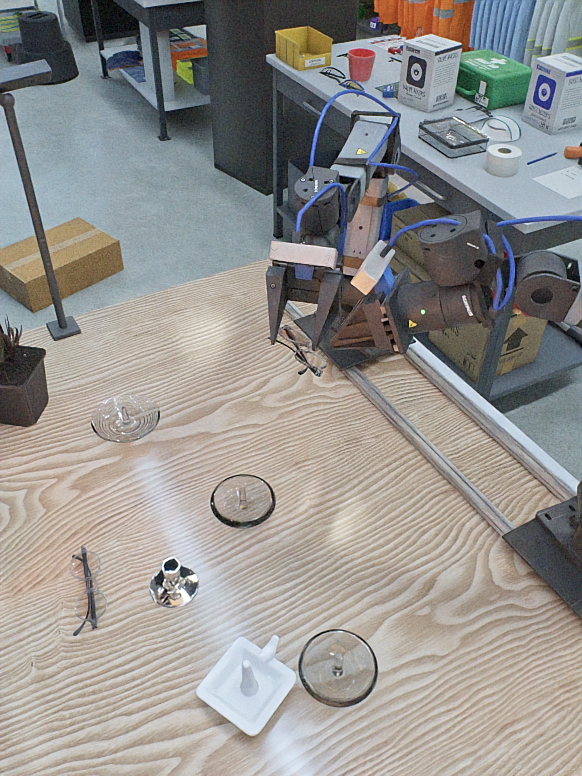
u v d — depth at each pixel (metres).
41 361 1.309
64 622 1.044
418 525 1.178
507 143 2.337
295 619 1.050
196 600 1.072
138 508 1.200
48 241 3.190
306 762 0.902
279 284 0.992
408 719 0.943
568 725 0.939
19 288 3.021
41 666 0.994
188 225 3.622
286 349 1.519
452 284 0.821
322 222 1.010
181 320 1.593
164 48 4.167
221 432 1.334
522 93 2.566
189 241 3.505
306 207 0.969
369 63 2.704
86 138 4.412
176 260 3.375
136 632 1.033
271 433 1.333
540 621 1.050
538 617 1.055
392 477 1.255
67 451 1.296
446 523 1.182
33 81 1.234
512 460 1.287
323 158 3.326
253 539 1.155
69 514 1.190
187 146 4.335
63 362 1.482
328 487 1.237
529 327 2.414
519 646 1.021
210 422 1.354
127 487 1.234
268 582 1.096
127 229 3.588
